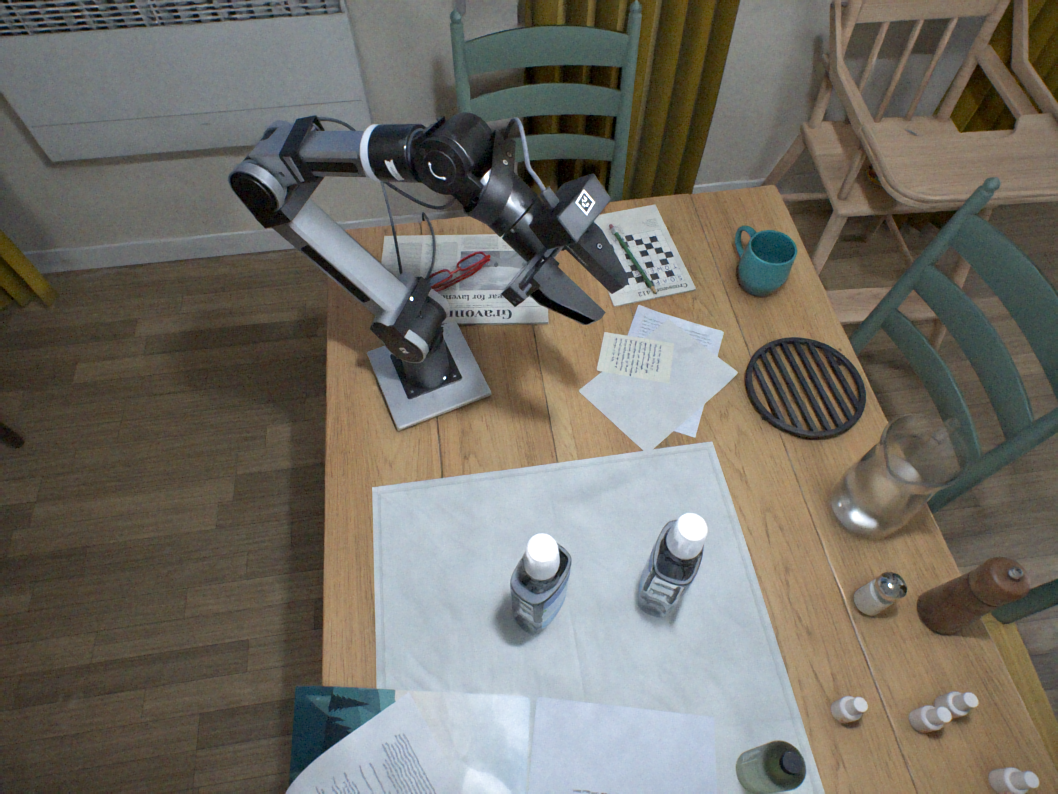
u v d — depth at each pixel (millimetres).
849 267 2231
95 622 1654
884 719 865
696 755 842
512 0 1708
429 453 1055
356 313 1195
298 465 1866
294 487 1833
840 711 841
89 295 2171
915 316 1734
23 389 1992
